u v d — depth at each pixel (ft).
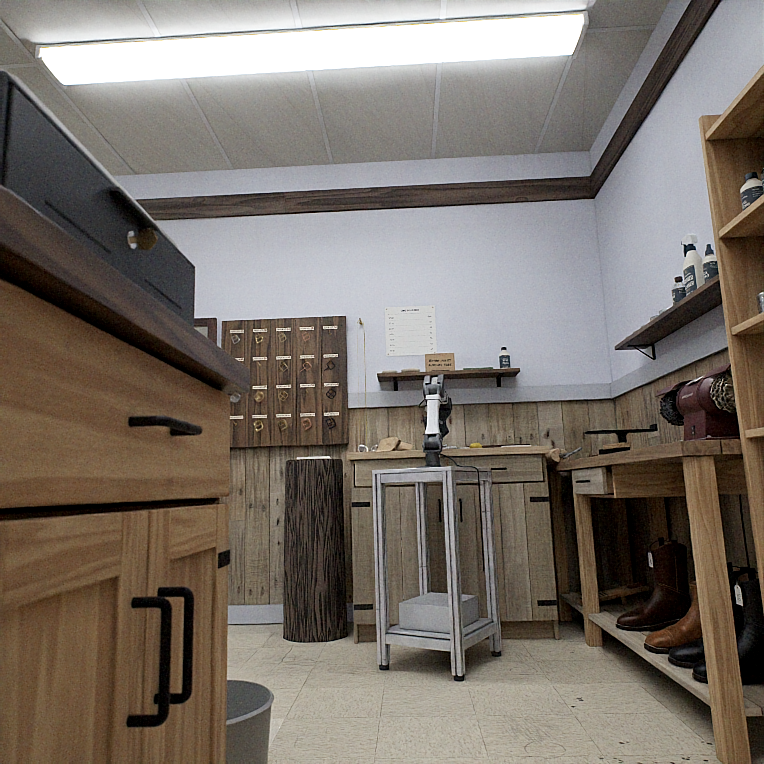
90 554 1.766
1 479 1.391
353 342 11.995
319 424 11.623
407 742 5.758
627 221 10.530
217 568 2.903
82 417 1.748
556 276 12.029
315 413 11.663
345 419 11.616
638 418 10.375
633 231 10.276
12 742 1.424
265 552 11.384
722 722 5.104
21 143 1.534
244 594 11.284
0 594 1.373
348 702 6.894
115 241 2.019
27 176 1.553
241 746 3.417
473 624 8.380
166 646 1.978
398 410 11.730
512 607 9.427
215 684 2.811
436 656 8.666
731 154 5.781
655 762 5.189
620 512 10.889
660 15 8.897
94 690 1.794
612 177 11.185
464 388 11.734
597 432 8.915
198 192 12.704
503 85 10.344
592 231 12.152
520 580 9.489
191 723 2.549
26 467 1.483
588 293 11.939
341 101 10.639
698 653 6.241
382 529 8.368
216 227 12.550
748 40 6.743
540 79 10.219
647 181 9.621
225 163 12.523
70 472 1.675
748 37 6.741
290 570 10.046
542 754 5.413
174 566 2.431
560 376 11.686
